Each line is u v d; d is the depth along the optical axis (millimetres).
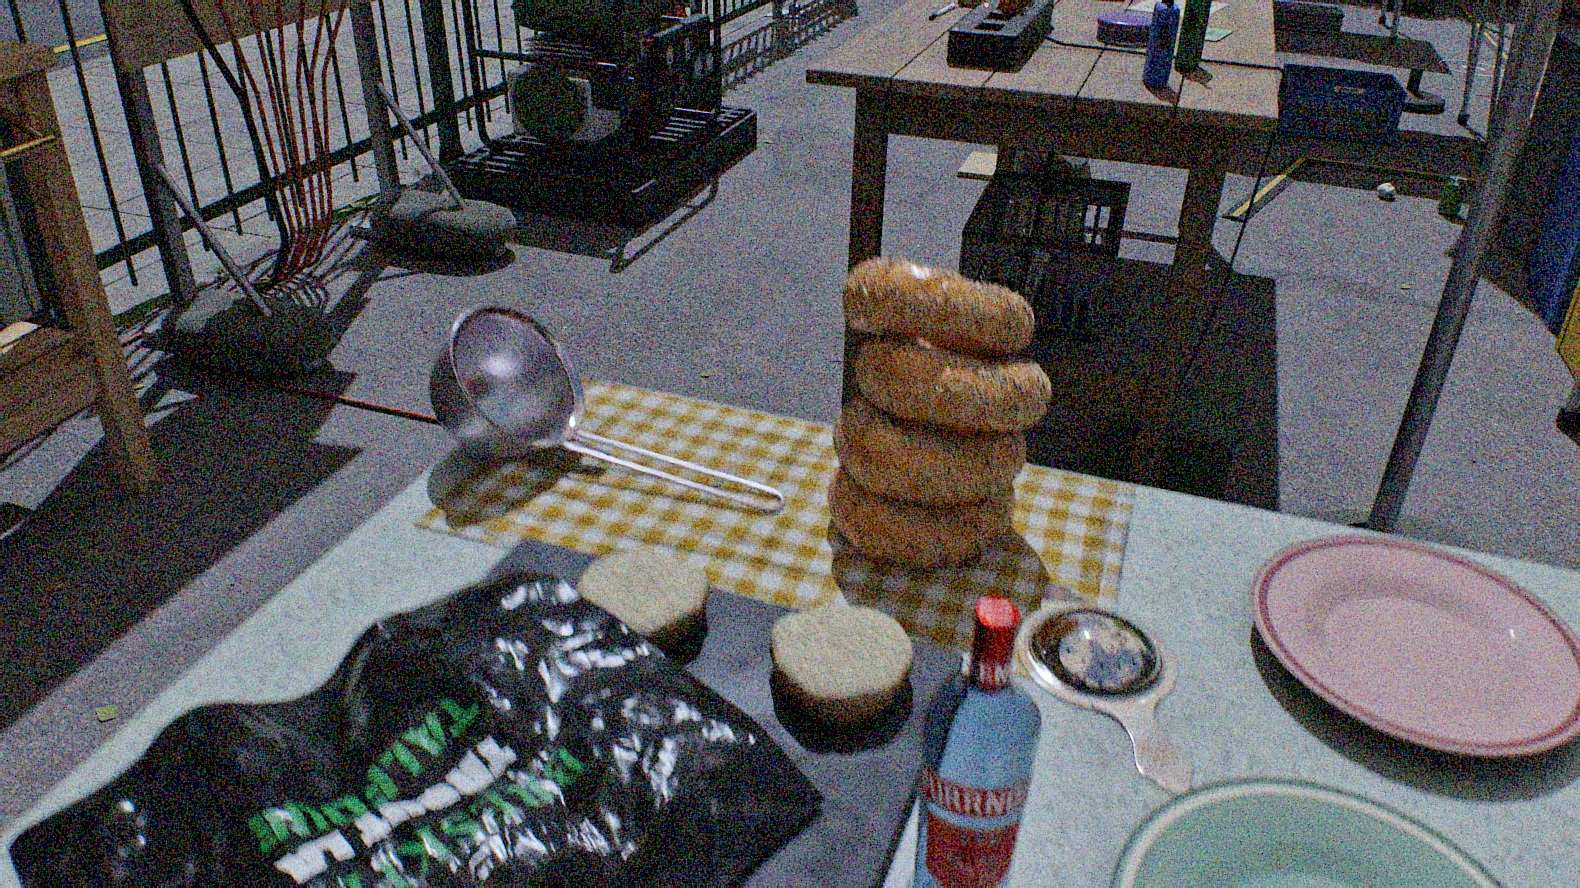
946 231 3250
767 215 3335
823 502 692
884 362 600
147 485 2026
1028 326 624
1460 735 513
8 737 1504
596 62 3078
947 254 3098
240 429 2216
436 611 558
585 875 429
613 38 3274
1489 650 580
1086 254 2535
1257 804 477
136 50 2157
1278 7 5836
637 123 3460
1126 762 518
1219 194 1753
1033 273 2594
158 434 2193
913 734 517
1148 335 2675
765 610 589
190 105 4211
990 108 1817
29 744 1495
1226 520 687
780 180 3615
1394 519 1761
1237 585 632
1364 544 637
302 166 3061
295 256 2726
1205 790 481
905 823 485
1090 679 551
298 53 2535
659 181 3276
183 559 1858
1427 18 6386
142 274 2848
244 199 2890
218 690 544
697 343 2591
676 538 656
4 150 1569
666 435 757
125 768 488
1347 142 4107
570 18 3120
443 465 720
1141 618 605
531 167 3315
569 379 744
